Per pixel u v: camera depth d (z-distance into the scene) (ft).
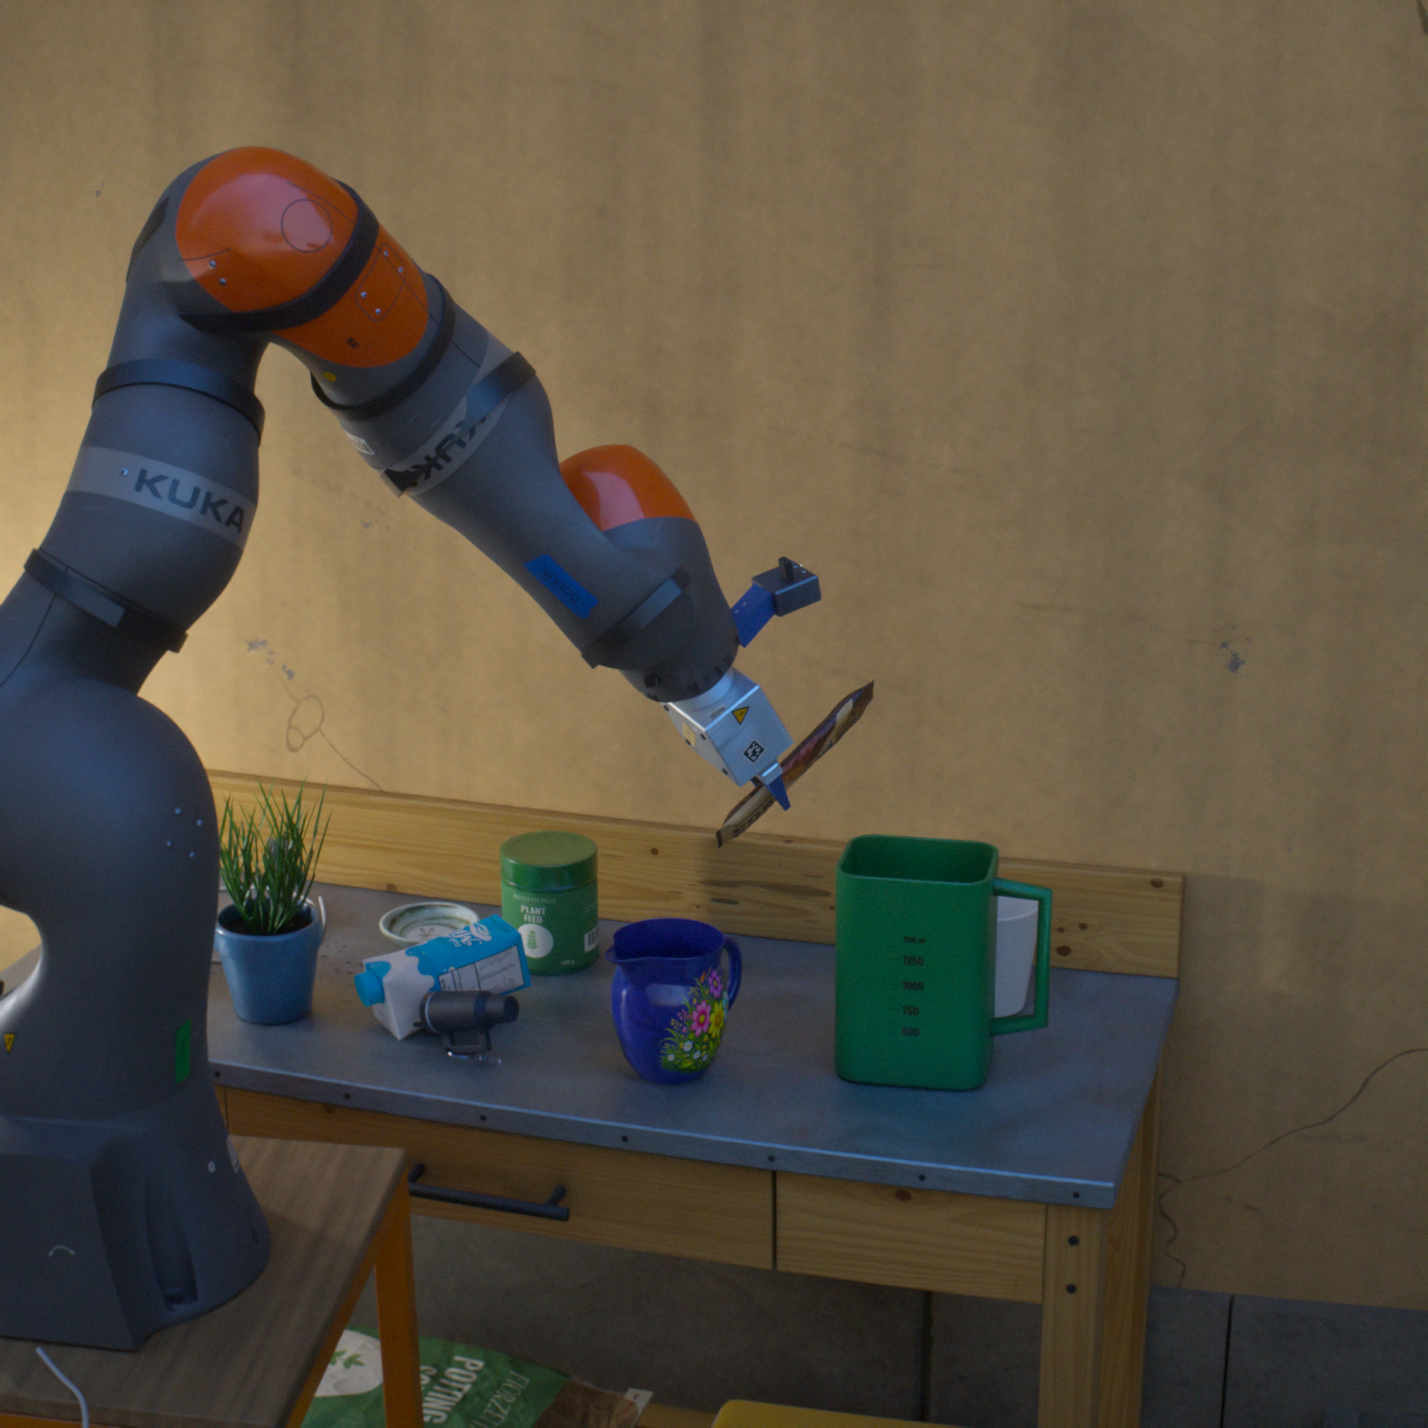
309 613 8.294
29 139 8.273
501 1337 8.472
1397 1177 7.725
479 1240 8.424
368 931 7.989
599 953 7.876
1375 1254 7.782
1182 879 7.671
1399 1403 7.739
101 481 5.767
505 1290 8.434
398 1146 6.968
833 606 7.861
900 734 7.875
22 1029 5.598
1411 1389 7.722
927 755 7.866
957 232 7.588
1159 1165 7.903
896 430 7.726
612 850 8.090
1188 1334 7.868
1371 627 7.479
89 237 8.274
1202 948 7.756
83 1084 5.577
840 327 7.717
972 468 7.689
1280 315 7.401
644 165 7.782
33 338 8.385
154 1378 5.407
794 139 7.660
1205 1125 7.846
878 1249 6.682
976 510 7.707
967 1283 6.637
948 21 7.495
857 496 7.787
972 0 7.469
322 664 8.312
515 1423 7.713
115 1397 5.319
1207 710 7.635
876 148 7.605
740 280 7.767
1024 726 7.778
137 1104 5.640
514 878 7.674
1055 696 7.740
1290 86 7.292
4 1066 5.620
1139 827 7.742
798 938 7.987
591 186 7.832
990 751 7.816
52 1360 5.447
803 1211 6.715
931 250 7.614
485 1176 6.916
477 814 8.184
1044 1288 6.583
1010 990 7.431
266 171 5.890
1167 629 7.625
